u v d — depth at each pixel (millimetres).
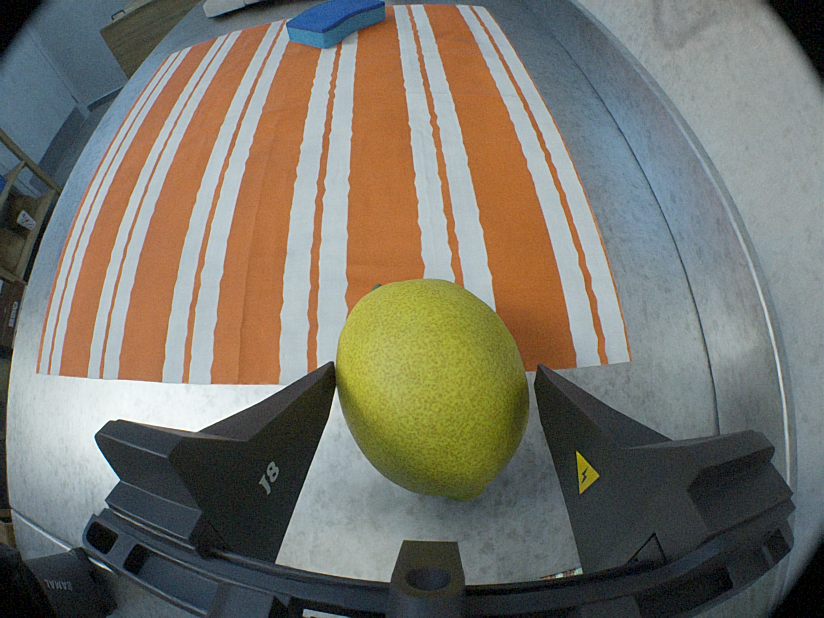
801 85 62
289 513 90
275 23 321
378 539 145
